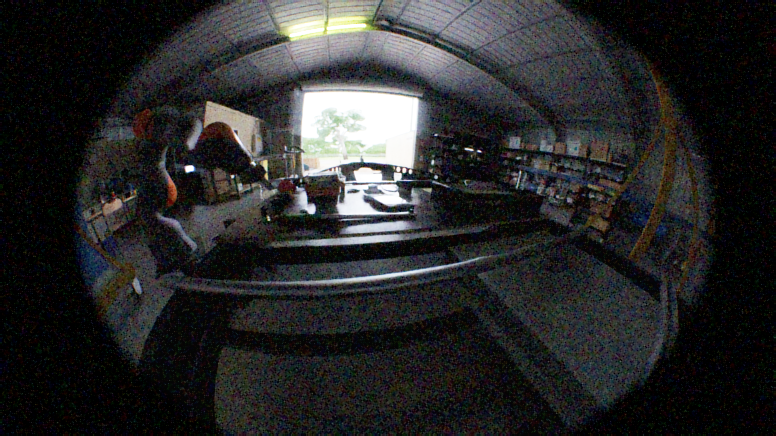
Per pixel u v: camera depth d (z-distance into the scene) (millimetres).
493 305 337
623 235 1674
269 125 4197
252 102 3489
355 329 646
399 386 360
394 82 4343
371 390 334
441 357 500
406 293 911
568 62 899
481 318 336
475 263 340
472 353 502
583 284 305
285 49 1592
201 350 113
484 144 5996
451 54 2116
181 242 425
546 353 157
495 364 418
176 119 165
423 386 357
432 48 2220
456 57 2189
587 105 1783
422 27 1433
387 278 291
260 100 3569
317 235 476
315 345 249
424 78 3996
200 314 187
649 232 358
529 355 190
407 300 857
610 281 276
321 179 632
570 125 3155
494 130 6194
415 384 369
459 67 2831
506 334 272
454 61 2596
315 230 506
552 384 92
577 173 3687
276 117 4113
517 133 5655
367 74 3970
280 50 1599
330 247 647
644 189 1486
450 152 6213
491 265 344
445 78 3671
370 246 675
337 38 1785
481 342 557
